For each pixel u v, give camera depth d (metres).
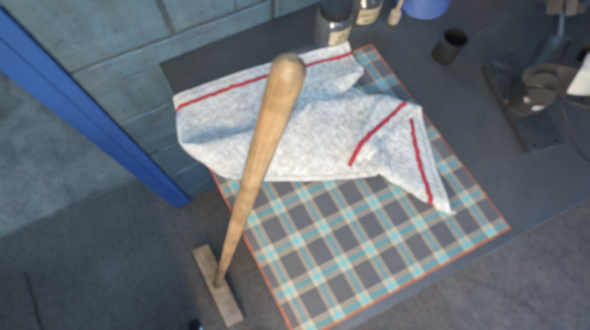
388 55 0.722
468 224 0.605
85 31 0.576
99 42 0.606
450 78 0.705
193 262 1.431
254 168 0.341
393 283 0.572
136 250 1.445
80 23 0.559
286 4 0.732
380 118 0.627
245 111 0.670
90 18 0.559
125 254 1.439
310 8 0.761
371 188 0.625
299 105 0.662
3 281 1.401
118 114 0.798
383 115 0.631
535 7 0.767
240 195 0.420
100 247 1.448
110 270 1.418
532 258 1.447
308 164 0.619
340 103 0.648
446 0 0.742
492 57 0.723
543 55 0.563
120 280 1.405
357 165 0.613
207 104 0.675
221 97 0.680
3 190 1.526
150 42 0.663
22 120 1.639
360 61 0.715
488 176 0.636
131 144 0.909
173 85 0.694
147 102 0.808
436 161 0.643
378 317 1.367
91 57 0.626
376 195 0.621
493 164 0.644
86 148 1.594
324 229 0.600
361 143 0.607
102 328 1.347
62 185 1.535
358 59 0.717
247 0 0.674
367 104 0.661
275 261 0.582
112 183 1.540
